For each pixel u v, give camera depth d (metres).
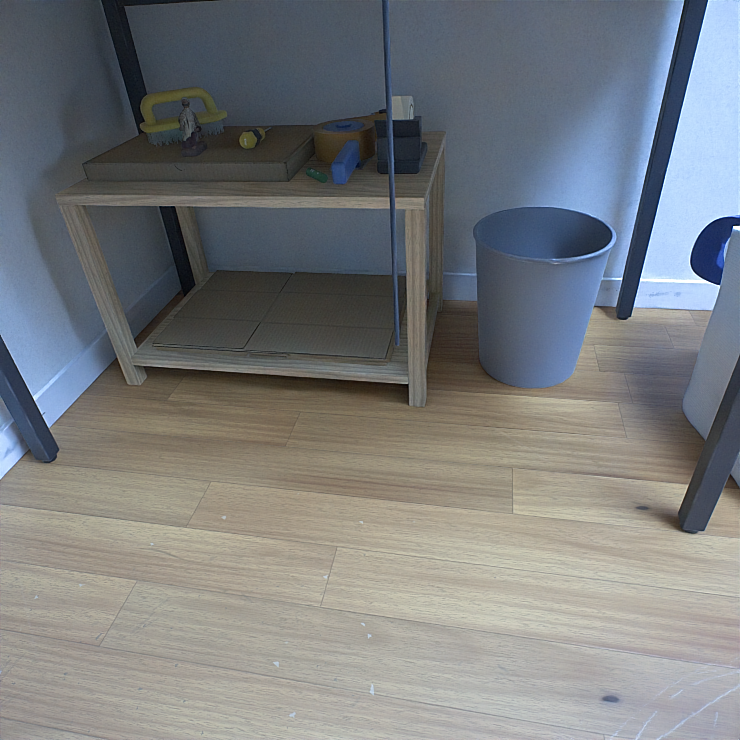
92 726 0.646
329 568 0.797
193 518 0.884
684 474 0.898
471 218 1.274
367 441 1.002
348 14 1.087
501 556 0.796
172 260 1.490
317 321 1.167
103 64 1.182
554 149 1.157
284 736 0.626
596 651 0.682
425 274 0.920
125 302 1.307
